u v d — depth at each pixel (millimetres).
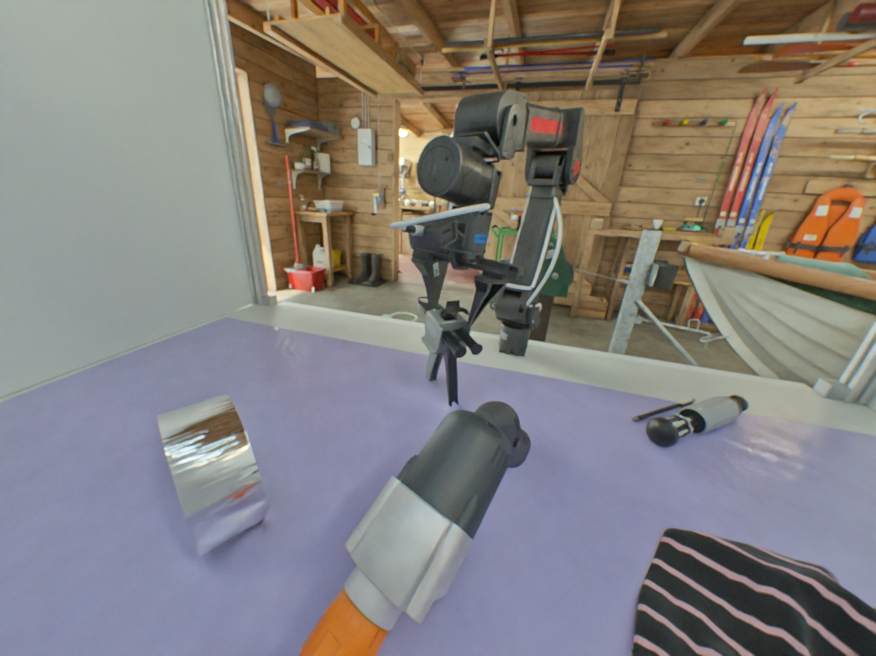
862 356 540
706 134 2728
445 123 5160
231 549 278
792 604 236
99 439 386
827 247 2664
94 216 518
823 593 238
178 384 501
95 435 392
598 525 316
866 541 313
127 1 515
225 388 498
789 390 582
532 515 323
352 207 3973
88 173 503
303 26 1764
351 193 3914
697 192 2882
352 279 4067
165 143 601
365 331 732
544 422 461
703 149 2768
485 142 362
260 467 361
